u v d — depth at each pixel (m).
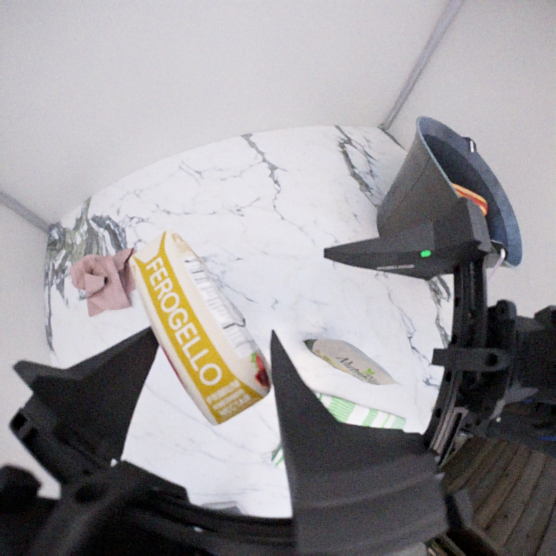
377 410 0.305
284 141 0.464
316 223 0.402
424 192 0.232
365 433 0.078
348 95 0.405
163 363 0.295
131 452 0.219
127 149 0.321
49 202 0.249
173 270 0.090
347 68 0.309
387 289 0.382
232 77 0.280
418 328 0.367
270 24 0.163
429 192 0.222
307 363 0.326
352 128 0.526
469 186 0.314
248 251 0.369
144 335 0.082
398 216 0.319
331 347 0.203
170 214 0.371
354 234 0.406
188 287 0.087
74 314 0.281
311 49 0.245
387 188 0.462
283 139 0.467
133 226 0.354
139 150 0.346
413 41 0.180
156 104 0.260
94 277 0.239
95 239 0.334
